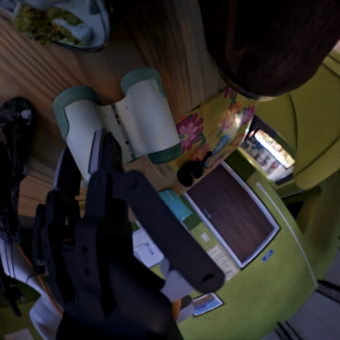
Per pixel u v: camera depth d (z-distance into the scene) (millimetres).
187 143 240
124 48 53
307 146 245
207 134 261
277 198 1115
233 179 1505
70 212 58
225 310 682
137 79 64
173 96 129
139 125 87
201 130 231
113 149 59
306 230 711
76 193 64
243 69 57
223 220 1345
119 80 78
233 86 98
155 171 258
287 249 769
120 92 89
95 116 63
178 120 172
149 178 266
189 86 127
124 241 53
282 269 665
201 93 148
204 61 98
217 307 742
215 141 326
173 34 55
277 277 642
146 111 78
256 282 756
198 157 341
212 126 244
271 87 55
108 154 55
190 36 61
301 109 201
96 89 72
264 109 396
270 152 2534
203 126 223
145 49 62
